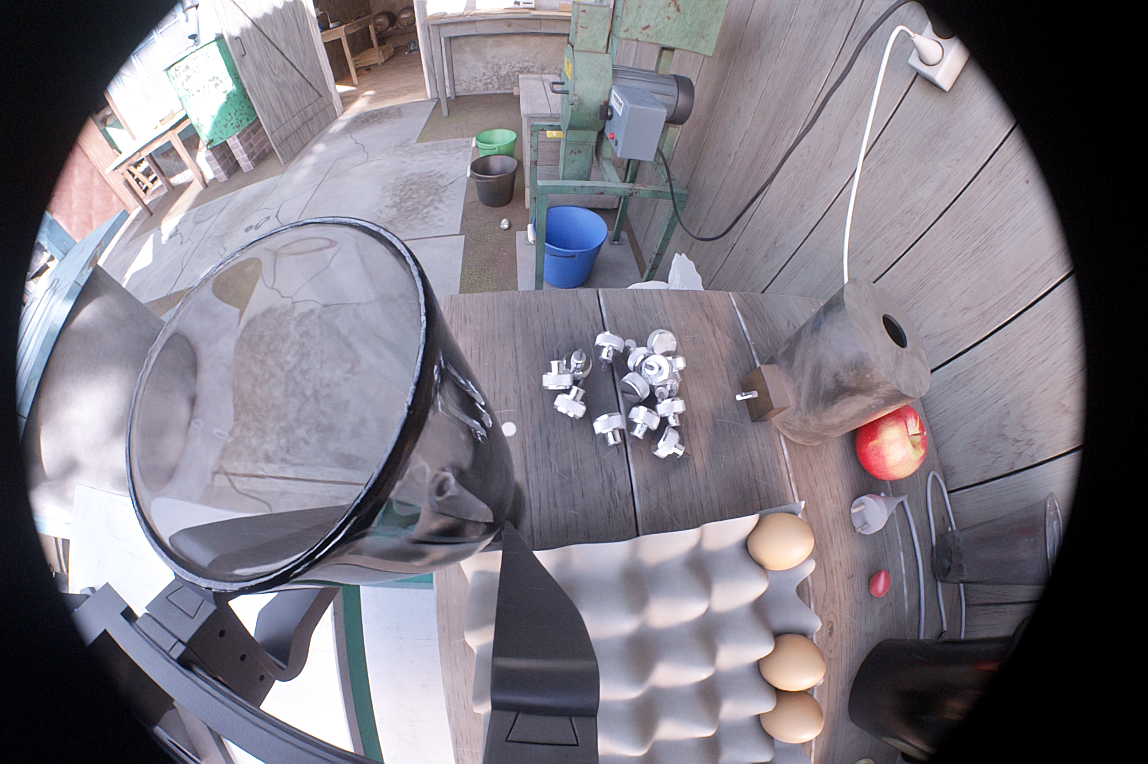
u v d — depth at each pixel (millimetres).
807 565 175
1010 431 157
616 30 451
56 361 301
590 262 1135
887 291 338
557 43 1902
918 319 290
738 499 233
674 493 235
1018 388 148
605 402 263
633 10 395
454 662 175
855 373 169
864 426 232
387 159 1717
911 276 291
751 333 304
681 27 419
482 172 1438
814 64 321
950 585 181
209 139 1370
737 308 317
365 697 162
